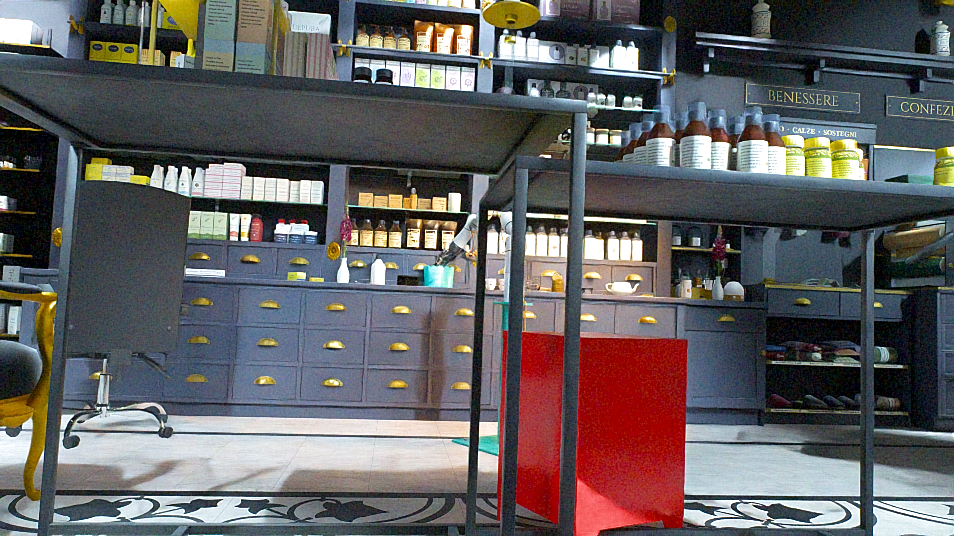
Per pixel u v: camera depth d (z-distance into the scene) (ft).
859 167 5.345
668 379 6.197
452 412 12.563
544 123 4.413
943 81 16.133
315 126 4.891
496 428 11.984
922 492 8.597
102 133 5.373
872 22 16.093
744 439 11.918
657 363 6.137
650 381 6.087
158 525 5.603
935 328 13.791
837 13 15.990
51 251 12.399
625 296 12.935
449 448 10.095
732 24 15.632
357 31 14.390
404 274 13.216
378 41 13.509
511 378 4.122
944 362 13.721
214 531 5.654
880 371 15.030
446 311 12.581
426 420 12.493
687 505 7.545
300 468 8.496
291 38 4.542
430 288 12.473
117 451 9.005
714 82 15.489
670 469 6.168
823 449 11.277
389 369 12.387
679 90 15.369
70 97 4.422
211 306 12.056
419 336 12.491
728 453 10.600
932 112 16.118
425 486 7.887
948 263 13.873
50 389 5.558
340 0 13.351
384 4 13.479
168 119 4.867
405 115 4.515
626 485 5.904
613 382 5.874
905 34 16.186
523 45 13.880
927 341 13.980
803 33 15.847
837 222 6.148
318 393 12.201
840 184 4.477
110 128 5.201
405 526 5.853
